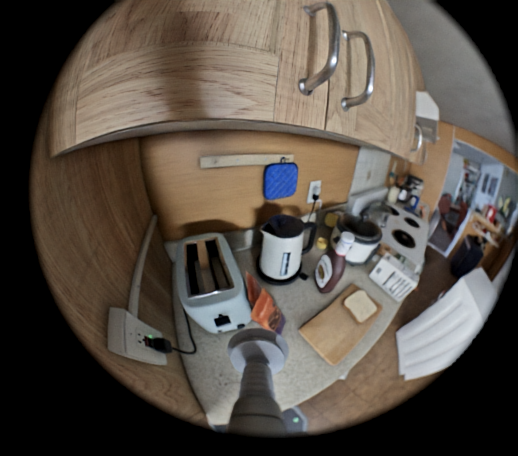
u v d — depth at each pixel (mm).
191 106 84
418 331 294
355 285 395
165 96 70
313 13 73
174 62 60
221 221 503
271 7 64
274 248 390
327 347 200
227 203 489
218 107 95
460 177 1910
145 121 69
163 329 151
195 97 83
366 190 999
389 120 252
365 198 894
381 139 240
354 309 295
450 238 1498
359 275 452
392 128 258
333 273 351
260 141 460
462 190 1783
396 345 382
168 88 68
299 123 136
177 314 247
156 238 344
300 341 235
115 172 160
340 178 759
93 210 87
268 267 421
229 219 517
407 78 251
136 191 256
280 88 111
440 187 1389
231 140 413
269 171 495
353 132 183
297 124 136
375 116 201
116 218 152
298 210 683
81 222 55
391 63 184
